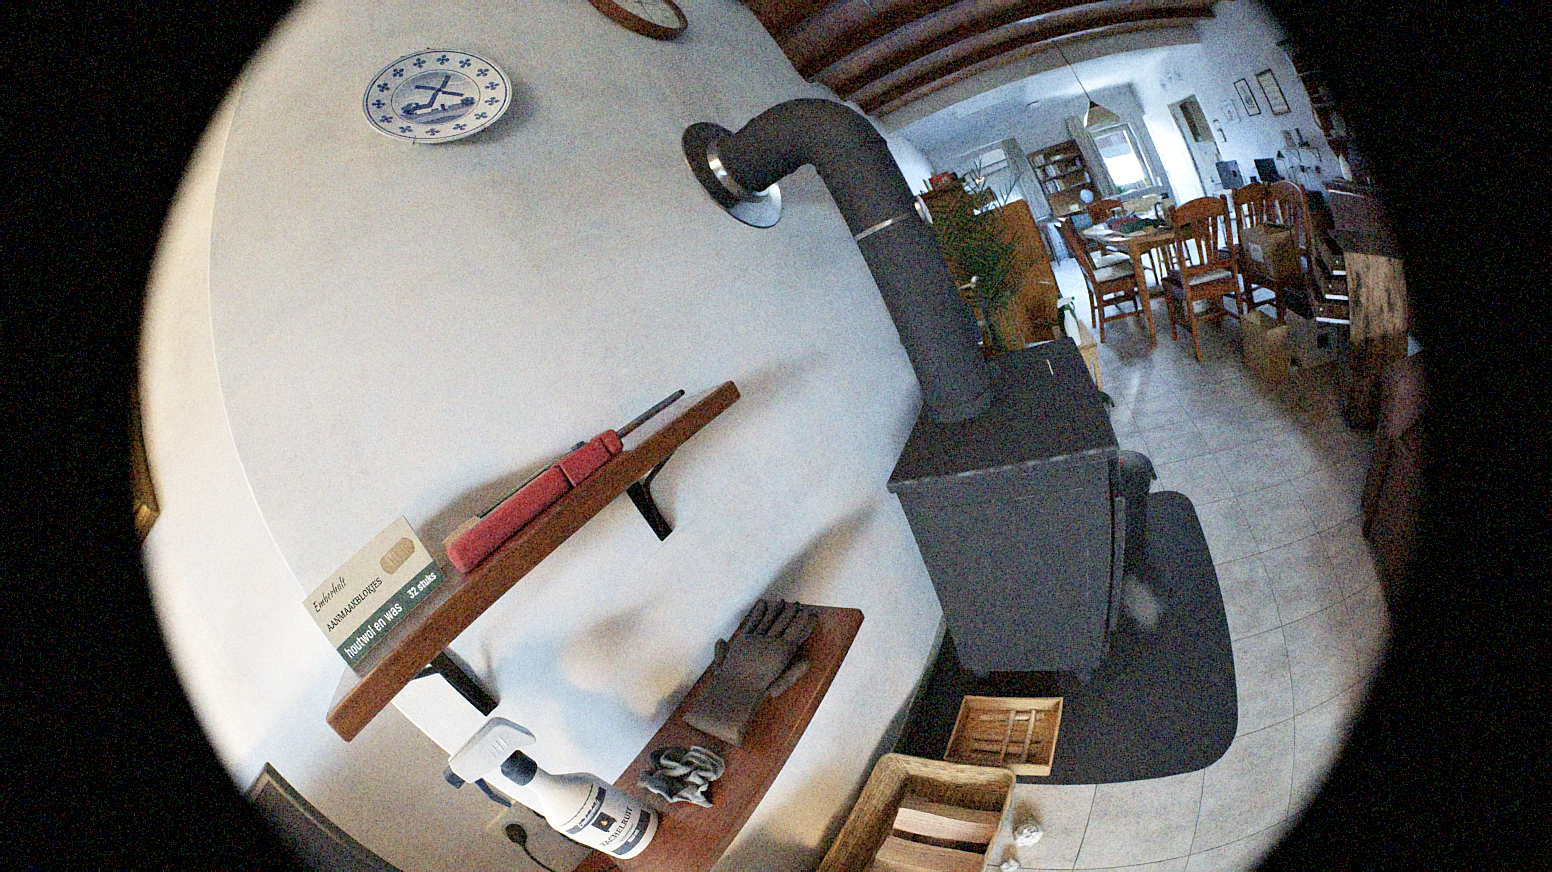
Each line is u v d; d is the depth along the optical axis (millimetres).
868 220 655
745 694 391
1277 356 849
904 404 1220
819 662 432
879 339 1173
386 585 176
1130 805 348
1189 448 1120
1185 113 2607
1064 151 4549
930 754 805
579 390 453
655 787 294
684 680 471
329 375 216
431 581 207
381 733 255
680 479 546
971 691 928
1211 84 1160
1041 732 682
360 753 204
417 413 296
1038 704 728
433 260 315
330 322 215
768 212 843
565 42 452
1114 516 513
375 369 261
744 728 364
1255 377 1037
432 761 300
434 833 219
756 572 618
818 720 649
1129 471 988
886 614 908
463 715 251
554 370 431
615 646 414
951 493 648
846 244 1153
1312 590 299
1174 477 1080
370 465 248
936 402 785
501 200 384
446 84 281
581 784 242
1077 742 596
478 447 346
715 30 884
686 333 604
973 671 988
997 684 901
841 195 660
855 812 601
